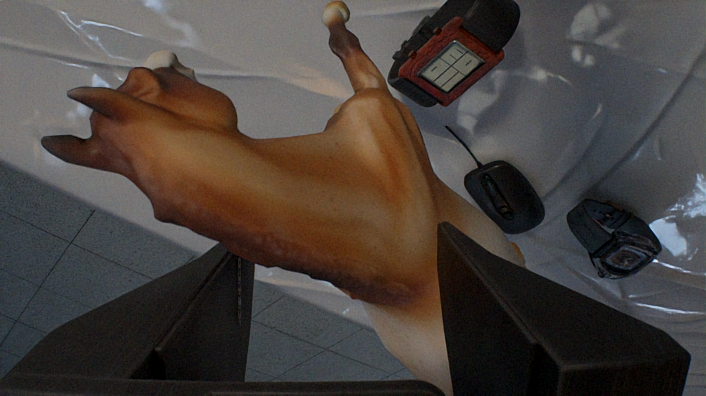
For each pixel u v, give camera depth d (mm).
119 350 81
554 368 78
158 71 131
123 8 335
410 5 336
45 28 342
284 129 405
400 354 179
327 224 128
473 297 116
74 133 399
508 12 295
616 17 337
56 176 419
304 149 135
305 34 351
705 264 517
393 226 143
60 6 331
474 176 423
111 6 334
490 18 291
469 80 310
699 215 466
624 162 423
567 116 393
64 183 424
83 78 371
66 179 422
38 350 80
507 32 295
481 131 405
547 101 384
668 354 77
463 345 124
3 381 71
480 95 382
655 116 390
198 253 483
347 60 191
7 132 391
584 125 398
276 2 335
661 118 392
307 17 342
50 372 74
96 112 109
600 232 416
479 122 399
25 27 341
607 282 534
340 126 155
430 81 315
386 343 182
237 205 114
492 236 172
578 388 77
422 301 156
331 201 129
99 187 430
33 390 69
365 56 189
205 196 111
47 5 330
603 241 418
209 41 353
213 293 111
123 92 107
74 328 88
